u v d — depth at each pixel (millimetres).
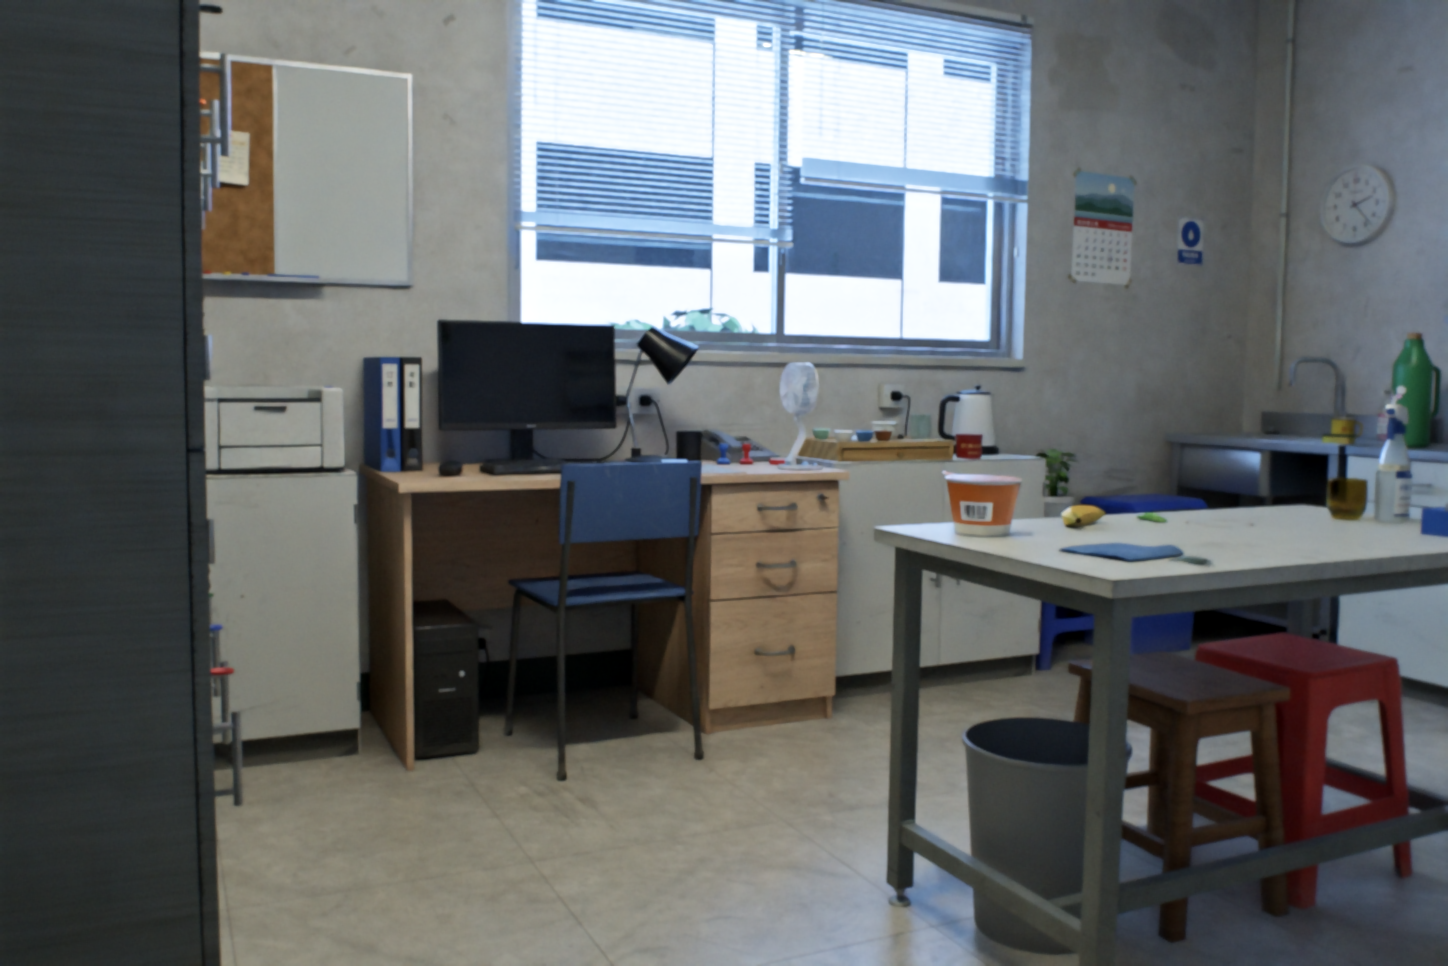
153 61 1275
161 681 1327
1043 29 4544
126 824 1322
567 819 2794
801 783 3065
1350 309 4671
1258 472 4451
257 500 3051
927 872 2518
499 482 3114
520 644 3849
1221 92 4960
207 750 1356
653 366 3971
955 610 4018
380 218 3549
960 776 3132
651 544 3814
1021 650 4153
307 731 3148
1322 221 4728
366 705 3654
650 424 3982
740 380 4111
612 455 3934
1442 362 4333
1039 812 2119
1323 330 4784
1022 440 4650
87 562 1286
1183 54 4855
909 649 2309
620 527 3105
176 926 1353
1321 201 4727
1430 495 3803
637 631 3572
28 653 1268
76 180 1253
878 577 3876
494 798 2924
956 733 3513
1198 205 4951
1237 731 2278
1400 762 2491
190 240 1307
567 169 3778
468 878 2456
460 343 3507
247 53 3367
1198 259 4971
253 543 3054
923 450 3934
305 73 3427
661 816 2822
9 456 1246
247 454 3052
